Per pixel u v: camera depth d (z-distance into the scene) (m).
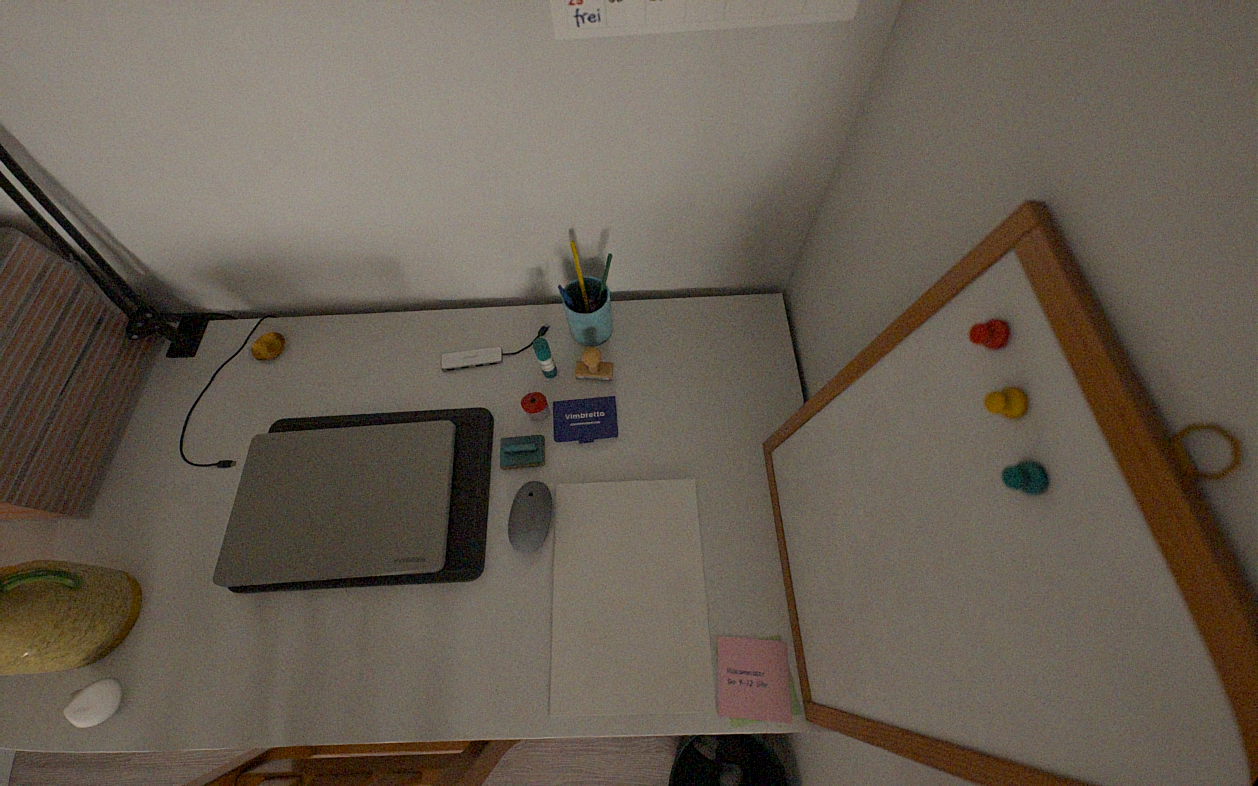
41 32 0.517
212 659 0.692
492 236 0.794
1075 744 0.307
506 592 0.712
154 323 0.853
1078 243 0.324
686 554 0.720
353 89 0.575
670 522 0.740
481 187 0.706
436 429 0.779
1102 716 0.292
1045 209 0.341
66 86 0.568
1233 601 0.235
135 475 0.814
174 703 0.671
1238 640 0.232
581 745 1.231
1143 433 0.272
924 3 0.476
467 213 0.749
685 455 0.788
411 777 0.688
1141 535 0.274
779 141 0.652
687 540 0.728
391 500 0.733
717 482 0.767
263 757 0.764
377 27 0.518
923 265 0.492
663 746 1.223
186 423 0.848
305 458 0.768
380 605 0.711
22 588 0.609
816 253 0.772
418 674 0.672
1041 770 0.326
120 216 0.739
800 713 0.633
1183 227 0.264
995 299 0.368
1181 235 0.265
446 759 0.733
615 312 0.909
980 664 0.375
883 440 0.493
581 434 0.796
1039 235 0.333
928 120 0.475
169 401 0.870
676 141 0.648
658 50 0.545
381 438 0.776
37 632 0.607
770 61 0.559
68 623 0.630
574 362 0.869
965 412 0.393
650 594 0.699
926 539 0.432
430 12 0.507
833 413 0.586
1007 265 0.359
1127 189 0.292
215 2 0.497
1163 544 0.262
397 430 0.781
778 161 0.680
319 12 0.505
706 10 0.501
